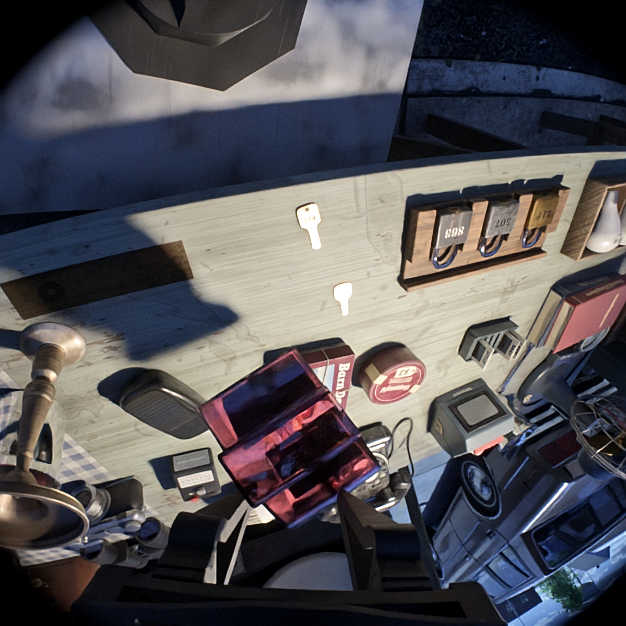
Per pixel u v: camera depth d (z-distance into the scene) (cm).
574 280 62.1
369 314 47.6
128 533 62.5
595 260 60.7
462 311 54.9
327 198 34.7
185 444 51.1
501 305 57.9
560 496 228.7
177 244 32.1
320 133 39.1
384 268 43.3
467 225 40.2
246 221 33.2
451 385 69.3
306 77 34.7
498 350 62.0
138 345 37.5
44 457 31.4
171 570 11.9
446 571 424.1
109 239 29.5
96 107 29.7
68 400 38.5
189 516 14.1
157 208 29.7
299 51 32.9
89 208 35.2
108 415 42.2
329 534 178.0
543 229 47.4
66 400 38.4
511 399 86.7
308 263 38.8
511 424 65.6
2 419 31.3
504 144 73.1
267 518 59.3
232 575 160.8
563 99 121.7
